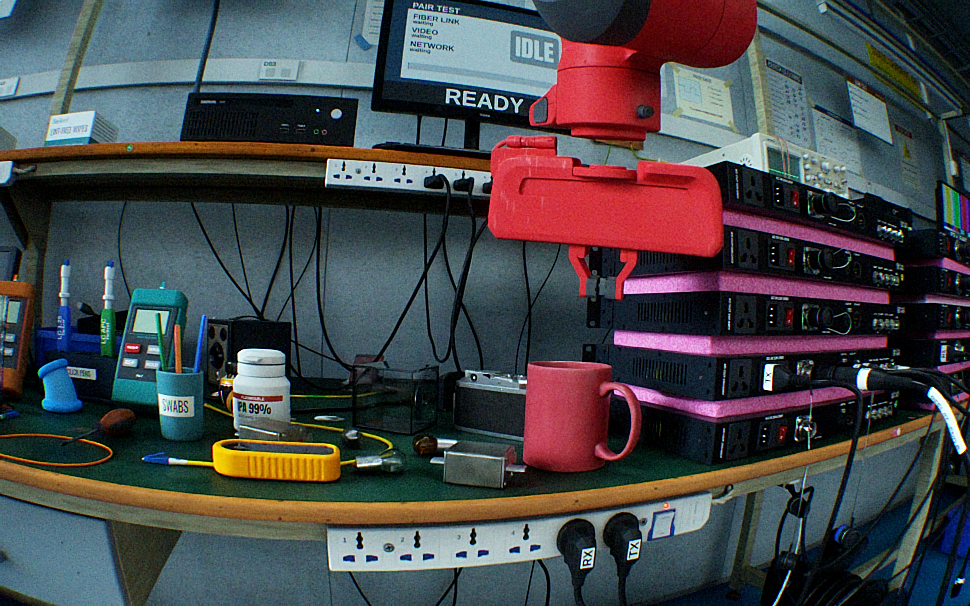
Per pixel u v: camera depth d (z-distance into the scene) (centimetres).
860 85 152.9
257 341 83.8
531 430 50.4
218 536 102.6
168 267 101.7
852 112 149.5
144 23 98.2
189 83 101.9
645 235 43.1
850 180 159.4
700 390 51.2
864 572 109.2
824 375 50.3
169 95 101.2
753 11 31.3
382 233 115.3
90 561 33.4
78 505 33.4
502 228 47.4
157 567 46.2
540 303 125.1
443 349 118.6
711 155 110.3
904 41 190.0
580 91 40.1
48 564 31.7
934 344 63.1
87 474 32.2
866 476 165.0
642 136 42.0
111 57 95.9
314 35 110.9
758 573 123.9
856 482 162.7
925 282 65.4
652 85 39.7
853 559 74.4
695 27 30.1
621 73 38.6
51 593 31.4
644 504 45.6
